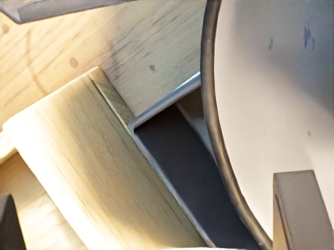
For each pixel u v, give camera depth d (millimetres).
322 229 62
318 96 158
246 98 130
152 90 382
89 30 387
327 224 62
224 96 122
